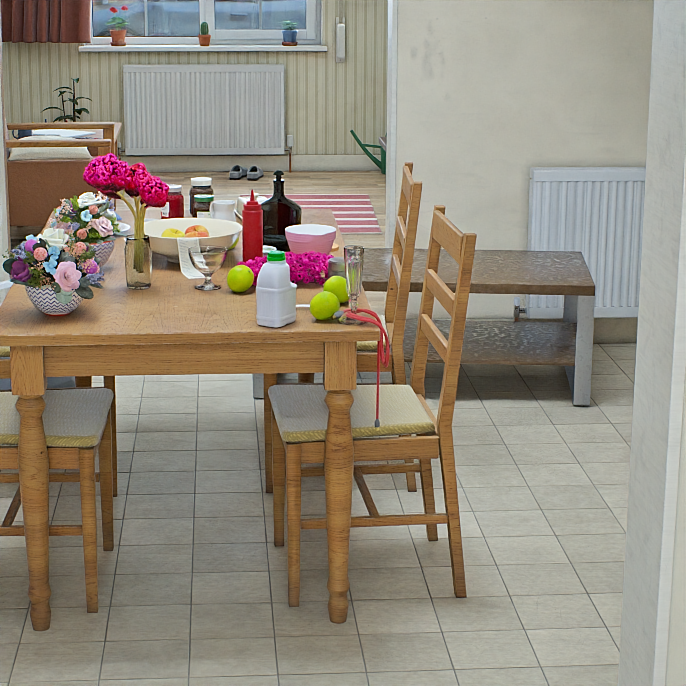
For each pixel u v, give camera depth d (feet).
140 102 35.209
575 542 14.626
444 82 20.513
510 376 19.955
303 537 14.710
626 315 21.150
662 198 8.047
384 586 13.635
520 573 13.923
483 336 19.711
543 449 17.203
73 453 12.753
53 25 34.323
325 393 13.900
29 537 12.503
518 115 20.696
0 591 13.472
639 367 8.538
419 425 13.096
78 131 30.703
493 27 20.385
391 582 13.719
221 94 35.288
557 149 20.849
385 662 12.233
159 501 15.594
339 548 12.723
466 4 20.285
